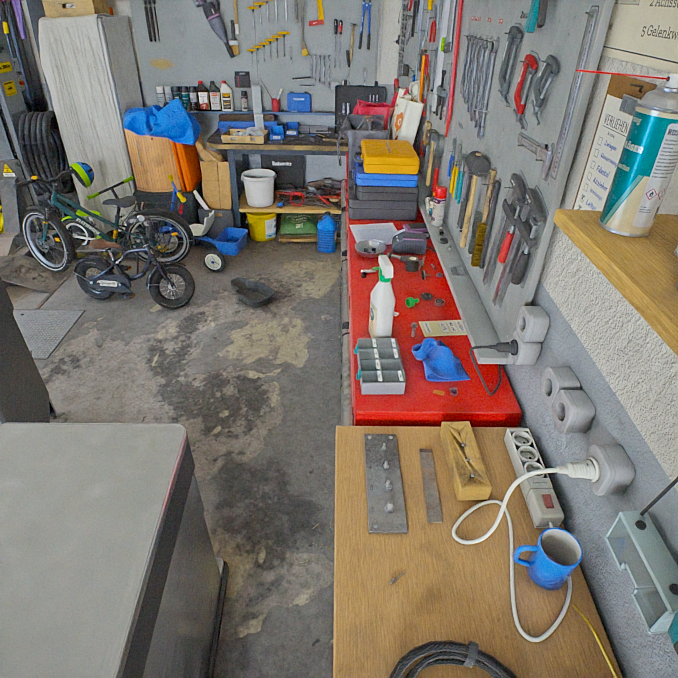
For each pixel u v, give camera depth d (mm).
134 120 3433
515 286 1234
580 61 886
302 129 4038
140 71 3886
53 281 3519
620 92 796
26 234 3501
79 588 895
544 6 981
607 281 860
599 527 860
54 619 845
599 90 876
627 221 566
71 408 2460
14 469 1120
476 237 1470
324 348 2942
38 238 3713
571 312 997
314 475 2160
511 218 1202
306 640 1586
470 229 1660
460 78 1800
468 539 949
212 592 1544
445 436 1123
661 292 461
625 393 796
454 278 1639
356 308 1613
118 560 947
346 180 2511
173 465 1151
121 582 910
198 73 3878
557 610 832
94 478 1110
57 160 3803
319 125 4171
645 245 555
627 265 508
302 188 4341
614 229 581
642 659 710
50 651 799
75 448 1182
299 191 4132
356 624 810
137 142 3583
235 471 2165
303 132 3976
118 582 910
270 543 1882
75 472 1122
